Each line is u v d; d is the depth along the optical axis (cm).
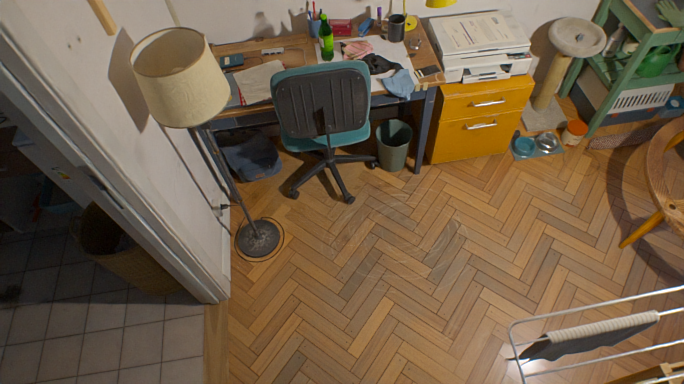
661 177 189.1
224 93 132.8
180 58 138.3
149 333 198.2
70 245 226.7
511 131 225.1
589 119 255.2
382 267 212.4
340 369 186.2
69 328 200.9
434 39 199.5
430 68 183.4
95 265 219.4
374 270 211.7
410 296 203.3
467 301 200.6
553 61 234.2
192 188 179.7
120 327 200.3
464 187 236.9
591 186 233.5
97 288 212.0
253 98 175.7
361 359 188.1
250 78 182.7
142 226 136.8
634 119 255.7
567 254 211.5
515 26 198.2
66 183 175.6
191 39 131.0
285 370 186.9
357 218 228.8
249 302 205.2
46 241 228.8
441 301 201.3
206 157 210.2
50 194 239.2
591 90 248.7
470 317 196.3
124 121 124.4
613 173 237.7
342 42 193.3
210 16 192.1
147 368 189.2
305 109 168.2
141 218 134.8
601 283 202.2
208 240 190.6
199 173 193.7
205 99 126.0
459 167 244.8
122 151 116.7
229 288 207.0
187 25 193.8
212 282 185.6
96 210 180.8
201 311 203.2
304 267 214.2
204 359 190.7
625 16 204.9
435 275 208.7
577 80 260.4
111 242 192.1
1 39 77.3
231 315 201.9
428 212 228.9
